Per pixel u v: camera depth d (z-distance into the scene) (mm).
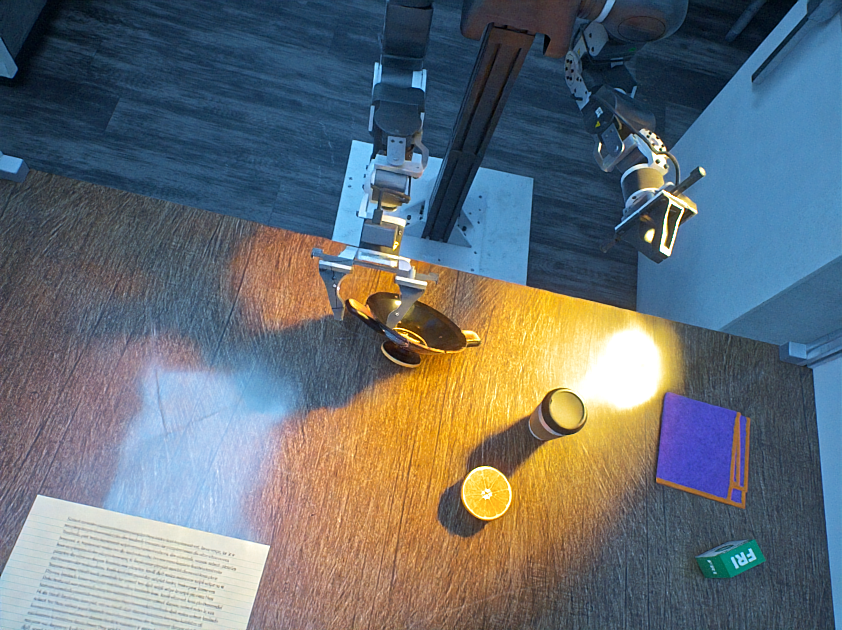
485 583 895
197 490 879
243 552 859
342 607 854
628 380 1047
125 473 872
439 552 900
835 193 1208
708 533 974
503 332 1043
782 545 986
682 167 1949
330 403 953
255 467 902
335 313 884
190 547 851
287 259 1029
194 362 943
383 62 978
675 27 851
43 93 1990
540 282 2028
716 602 937
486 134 1116
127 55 2093
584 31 1016
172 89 2073
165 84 2075
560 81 2359
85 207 1006
